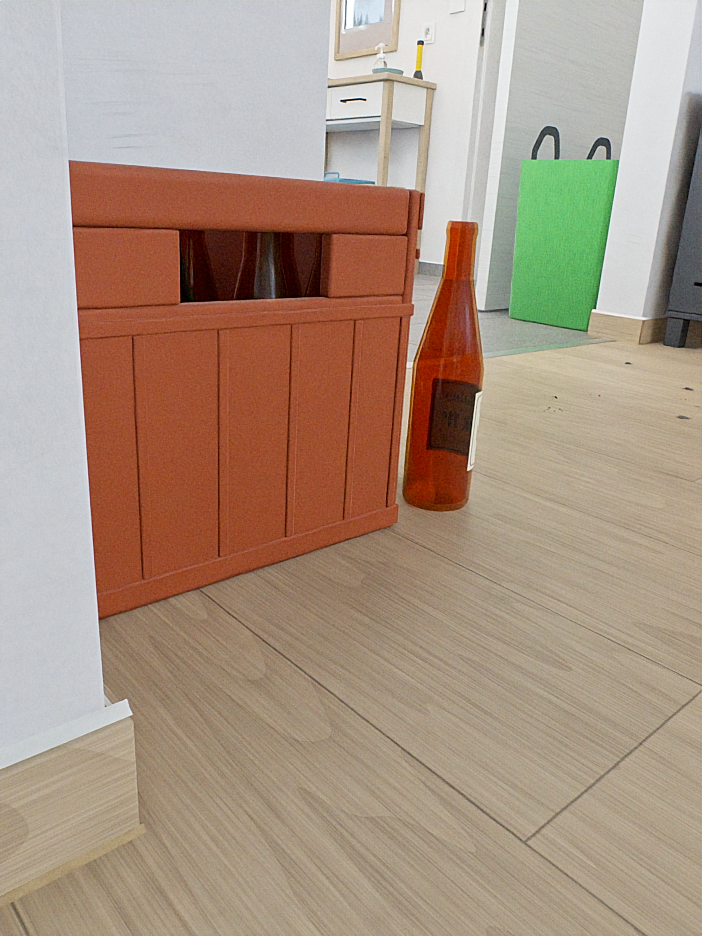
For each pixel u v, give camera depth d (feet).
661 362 5.054
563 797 1.175
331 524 1.972
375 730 1.306
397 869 1.028
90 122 2.623
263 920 0.941
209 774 1.181
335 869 1.022
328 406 1.844
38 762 0.921
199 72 2.834
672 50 5.165
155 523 1.606
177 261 1.461
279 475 1.803
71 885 0.971
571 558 2.020
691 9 5.016
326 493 1.929
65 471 0.864
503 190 6.764
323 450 1.877
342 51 11.314
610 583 1.891
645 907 0.988
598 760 1.261
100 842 1.025
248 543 1.800
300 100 3.165
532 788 1.191
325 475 1.907
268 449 1.756
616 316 5.842
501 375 4.311
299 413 1.788
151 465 1.557
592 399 3.861
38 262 0.776
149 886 0.978
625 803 1.169
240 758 1.220
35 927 0.910
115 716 1.003
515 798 1.168
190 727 1.285
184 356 1.534
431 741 1.286
